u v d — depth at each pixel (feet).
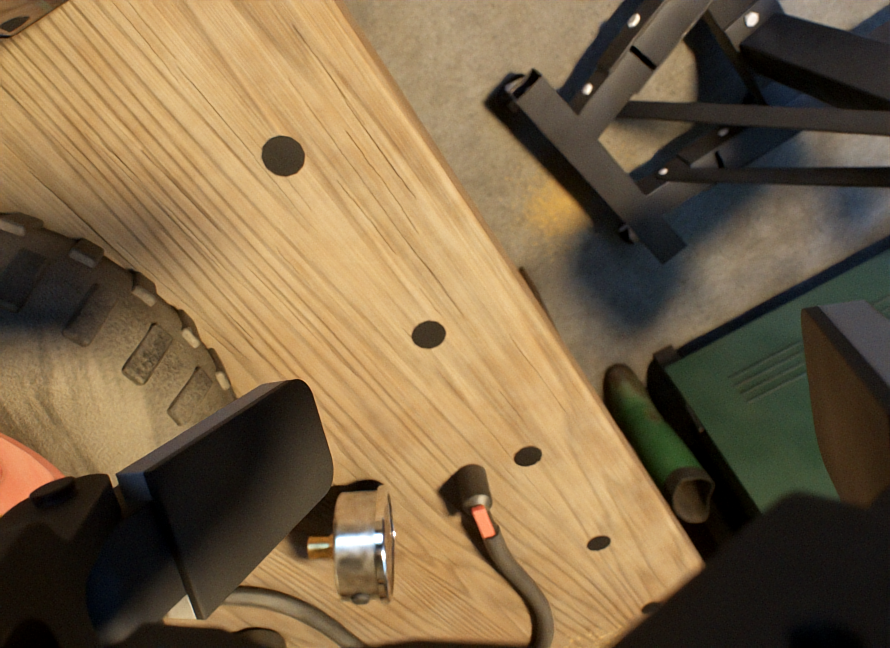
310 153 0.891
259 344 1.064
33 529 0.178
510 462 1.311
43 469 0.973
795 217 4.436
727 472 4.334
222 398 0.947
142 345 0.812
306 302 1.029
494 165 3.931
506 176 3.983
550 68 3.635
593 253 4.392
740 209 4.340
